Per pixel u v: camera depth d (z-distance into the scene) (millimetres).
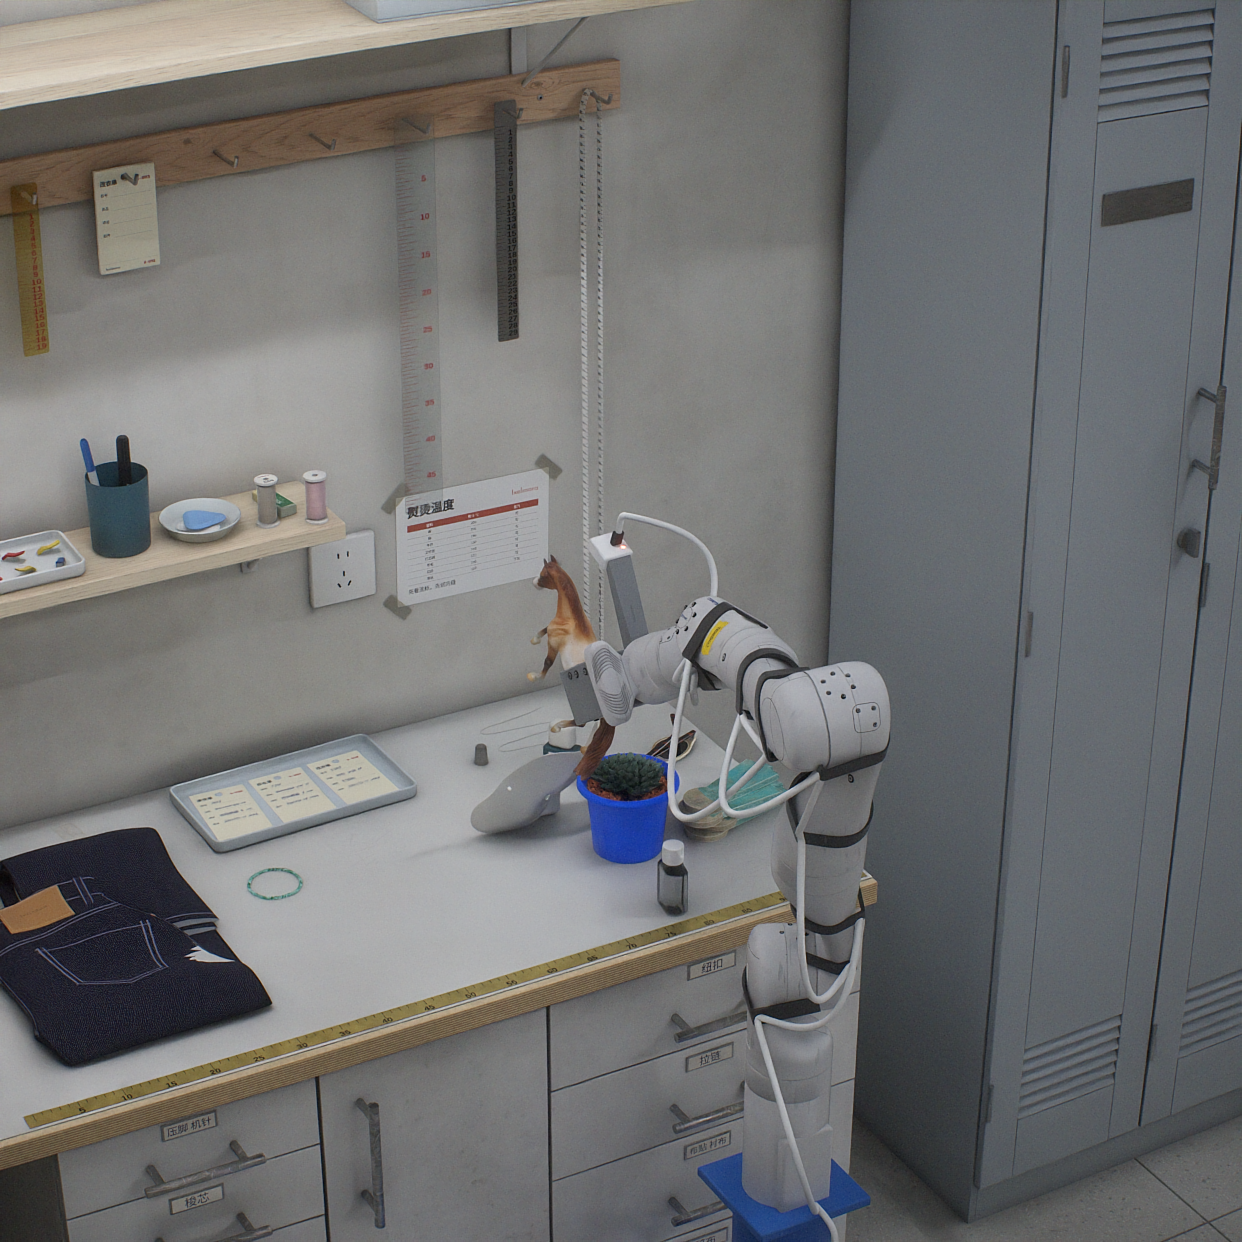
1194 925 3892
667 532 3743
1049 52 3192
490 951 3202
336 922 3253
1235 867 3885
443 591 3606
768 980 2935
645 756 3386
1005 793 3624
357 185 3316
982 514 3529
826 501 3853
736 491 3771
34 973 3093
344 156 3293
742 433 3737
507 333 3449
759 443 3758
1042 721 3580
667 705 3705
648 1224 3410
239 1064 3007
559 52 3375
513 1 3061
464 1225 3262
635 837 3346
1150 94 3260
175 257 3239
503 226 3386
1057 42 3178
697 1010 3303
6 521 3268
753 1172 3067
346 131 3263
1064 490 3440
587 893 3309
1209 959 3938
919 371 3583
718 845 3402
